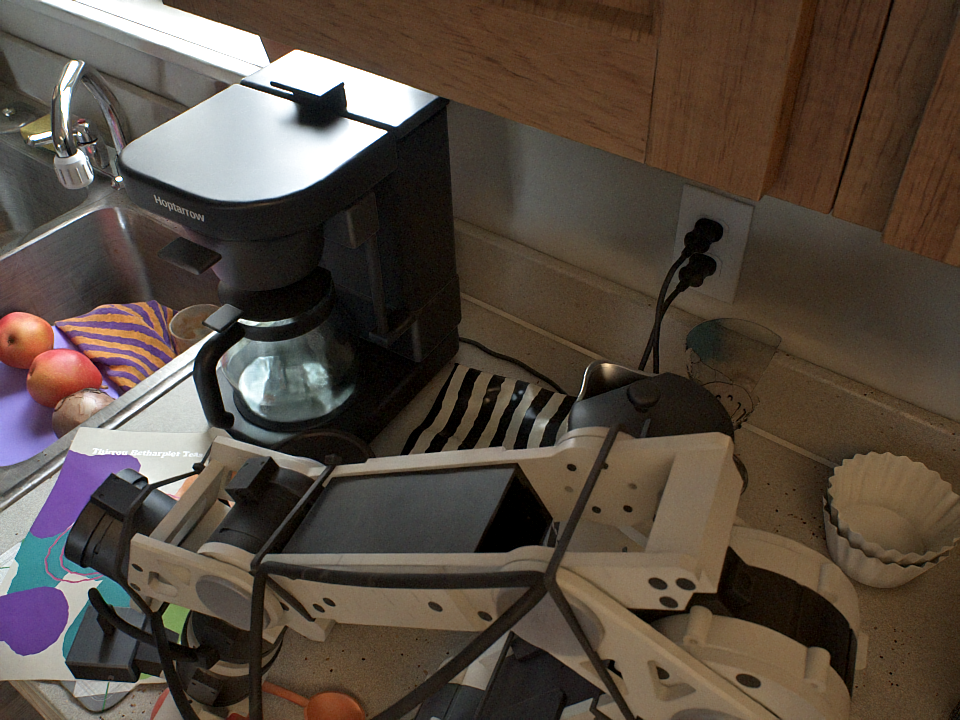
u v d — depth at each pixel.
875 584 0.765
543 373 0.982
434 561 0.347
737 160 0.384
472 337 1.030
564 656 0.338
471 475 0.385
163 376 0.994
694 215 0.825
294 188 0.682
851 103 0.360
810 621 0.325
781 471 0.870
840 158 0.376
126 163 0.718
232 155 0.722
